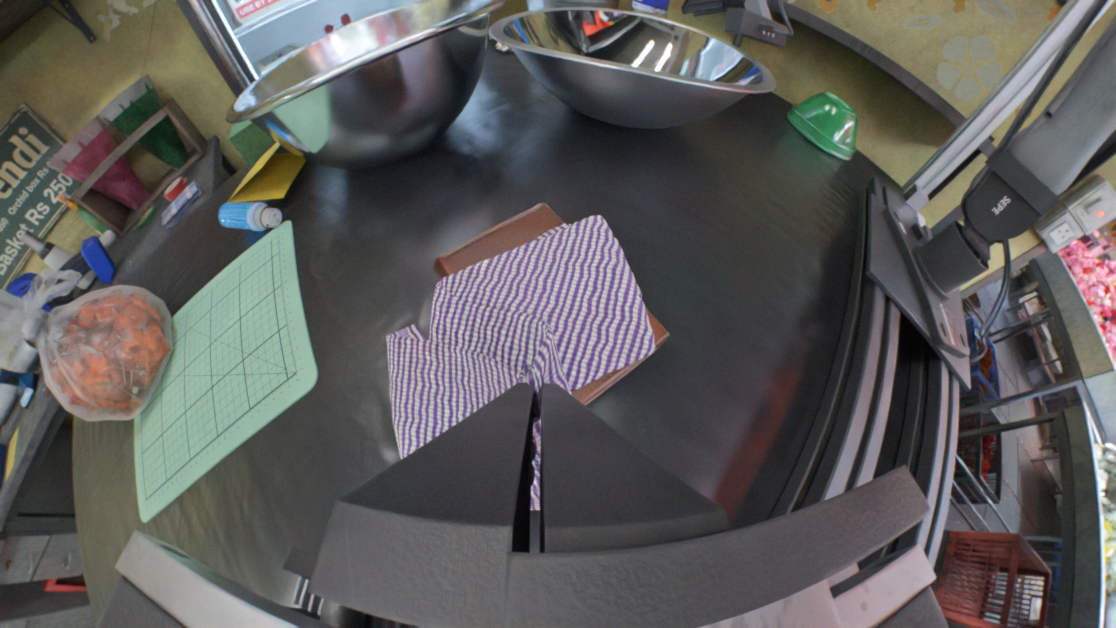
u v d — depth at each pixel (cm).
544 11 28.6
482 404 15.1
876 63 28.9
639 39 33.3
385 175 27.1
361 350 18.7
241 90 29.2
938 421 12.8
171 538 9.7
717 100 20.9
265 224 22.6
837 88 48.6
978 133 17.7
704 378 18.7
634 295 16.0
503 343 15.0
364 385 17.7
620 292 16.2
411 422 15.3
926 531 9.3
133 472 10.9
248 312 19.3
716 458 16.4
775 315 21.1
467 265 18.3
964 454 67.9
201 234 24.4
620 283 16.4
